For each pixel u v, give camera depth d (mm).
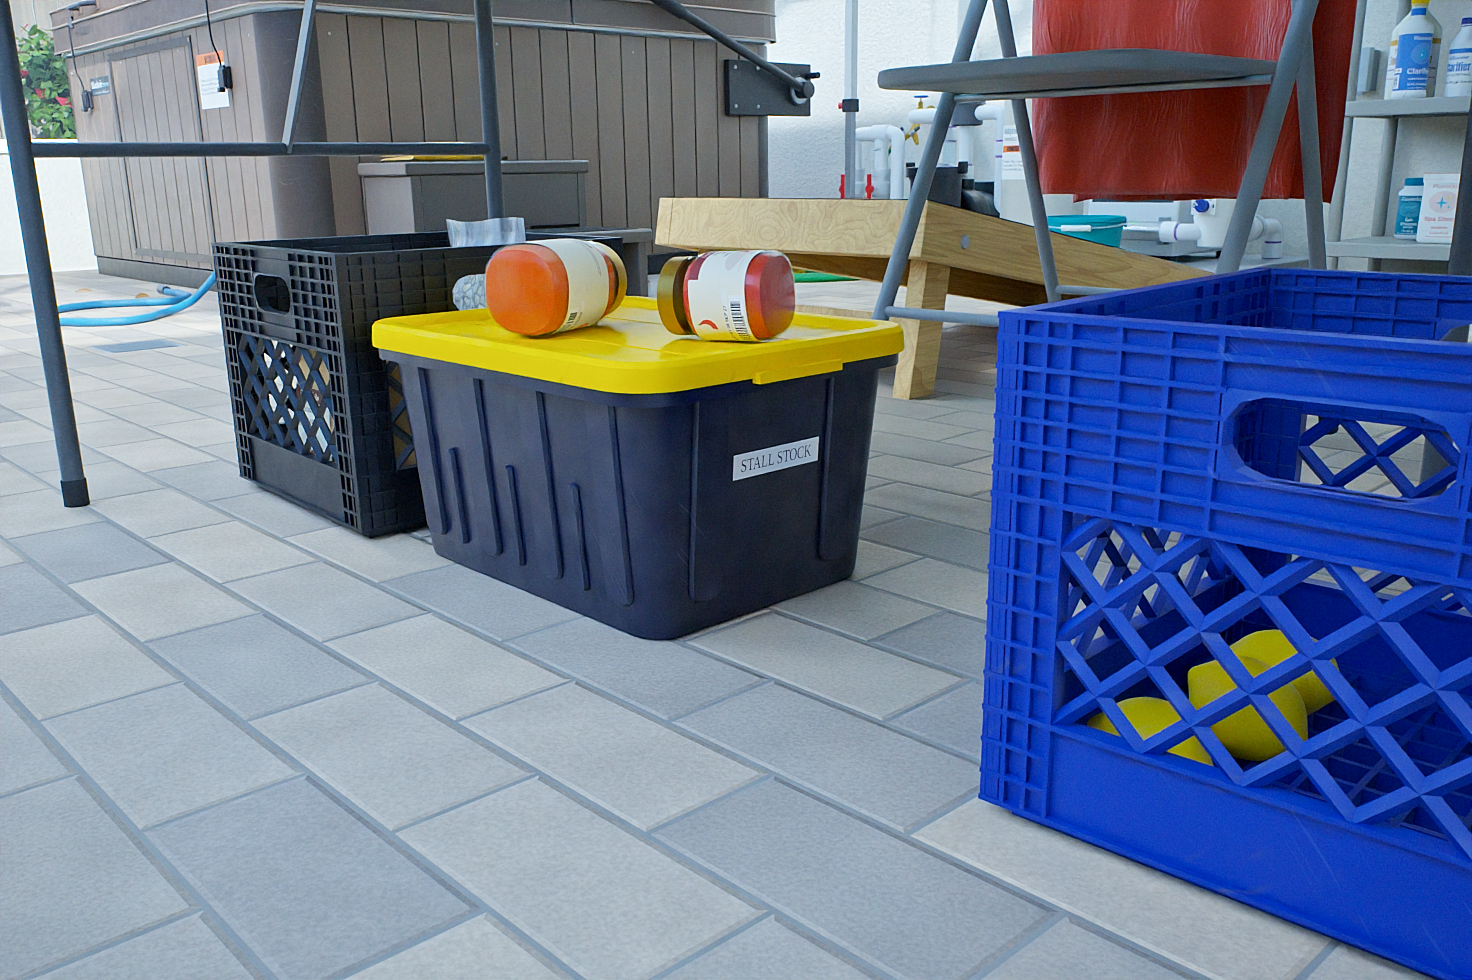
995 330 2686
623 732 797
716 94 4294
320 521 1295
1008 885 621
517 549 1043
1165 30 1516
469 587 1081
